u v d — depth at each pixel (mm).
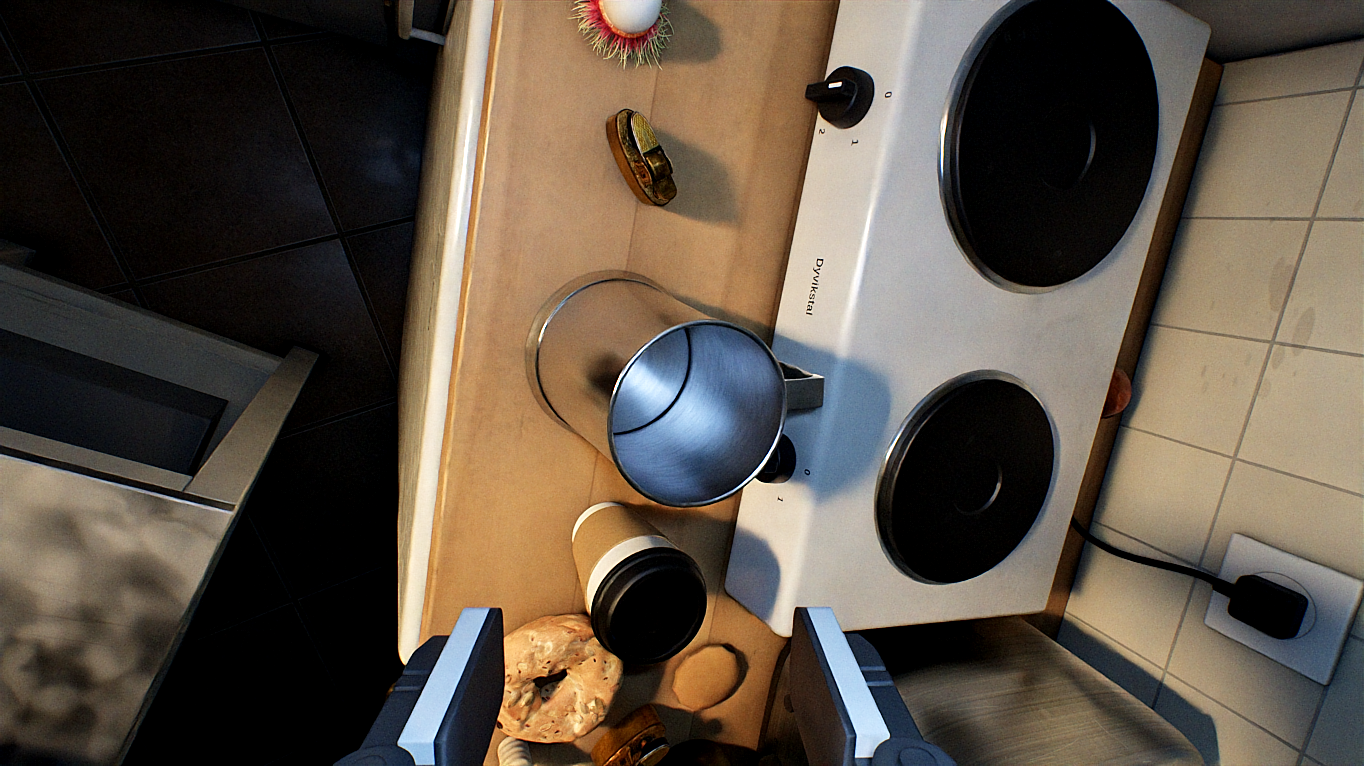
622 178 399
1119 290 488
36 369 759
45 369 764
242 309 1098
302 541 1215
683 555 362
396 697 109
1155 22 442
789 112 432
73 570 483
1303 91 535
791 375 373
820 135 424
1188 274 600
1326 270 512
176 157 1019
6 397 754
